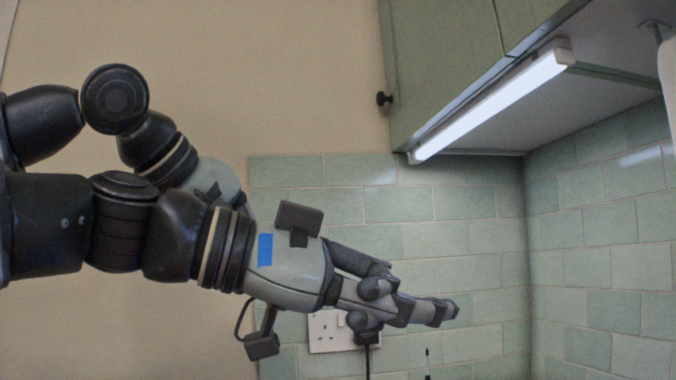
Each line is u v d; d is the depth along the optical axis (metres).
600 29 0.382
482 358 0.956
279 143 0.929
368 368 0.888
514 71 0.500
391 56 0.913
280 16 0.952
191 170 0.399
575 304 0.812
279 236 0.311
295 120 0.938
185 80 0.908
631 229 0.650
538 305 0.950
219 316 0.883
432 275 0.951
